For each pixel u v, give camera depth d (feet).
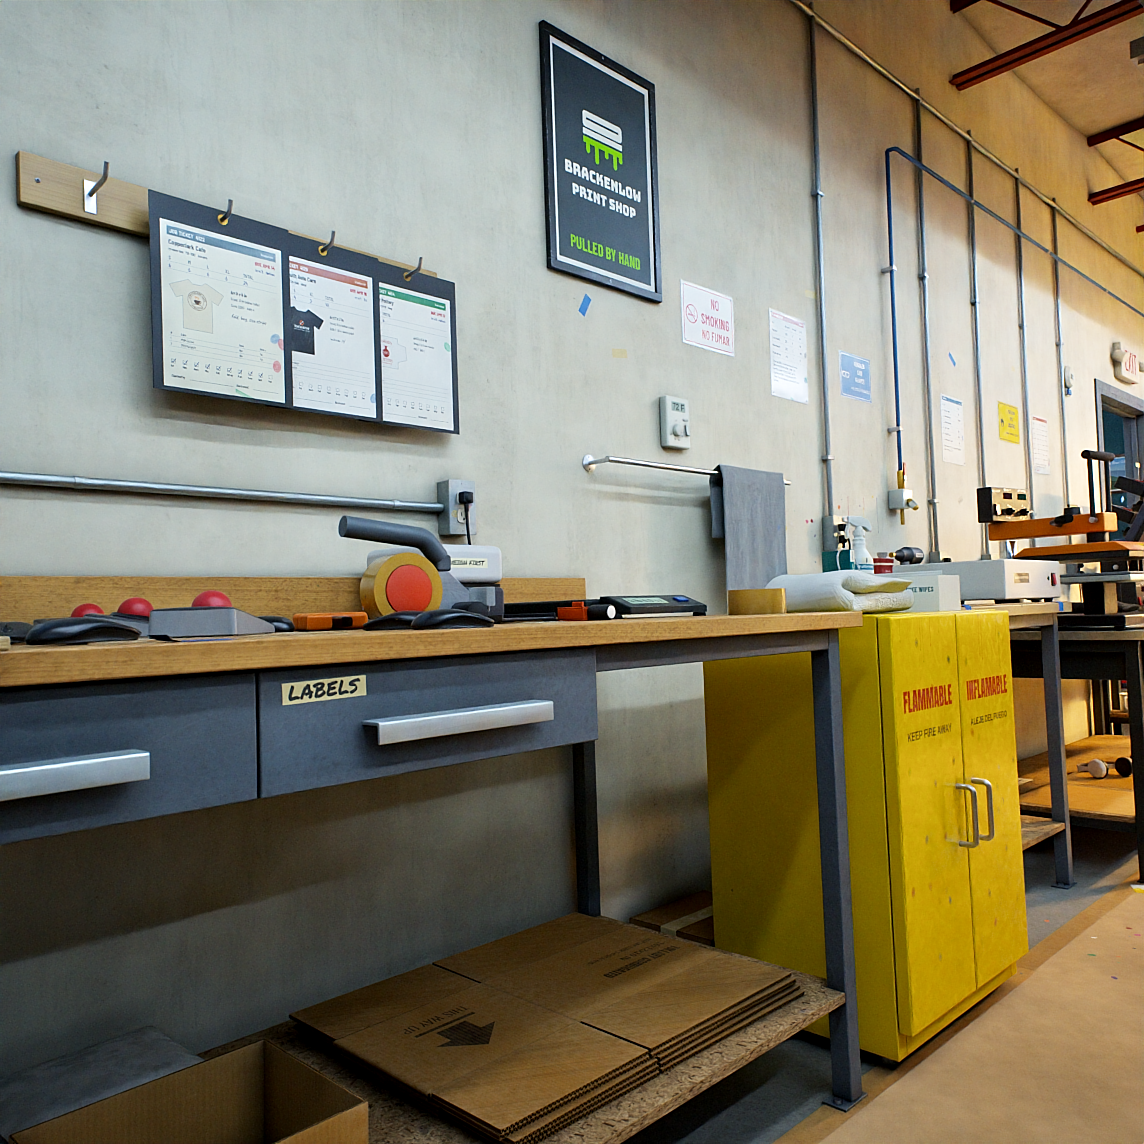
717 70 9.441
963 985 6.545
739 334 9.488
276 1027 5.563
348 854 6.069
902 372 11.997
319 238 6.157
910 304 12.251
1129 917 8.962
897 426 11.575
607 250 8.104
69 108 5.132
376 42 6.560
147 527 5.289
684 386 8.810
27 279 4.938
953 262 13.264
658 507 8.451
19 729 2.659
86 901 4.978
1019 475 14.618
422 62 6.833
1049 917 9.010
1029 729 14.352
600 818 7.717
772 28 10.203
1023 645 10.875
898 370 11.922
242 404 5.721
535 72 7.638
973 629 7.002
